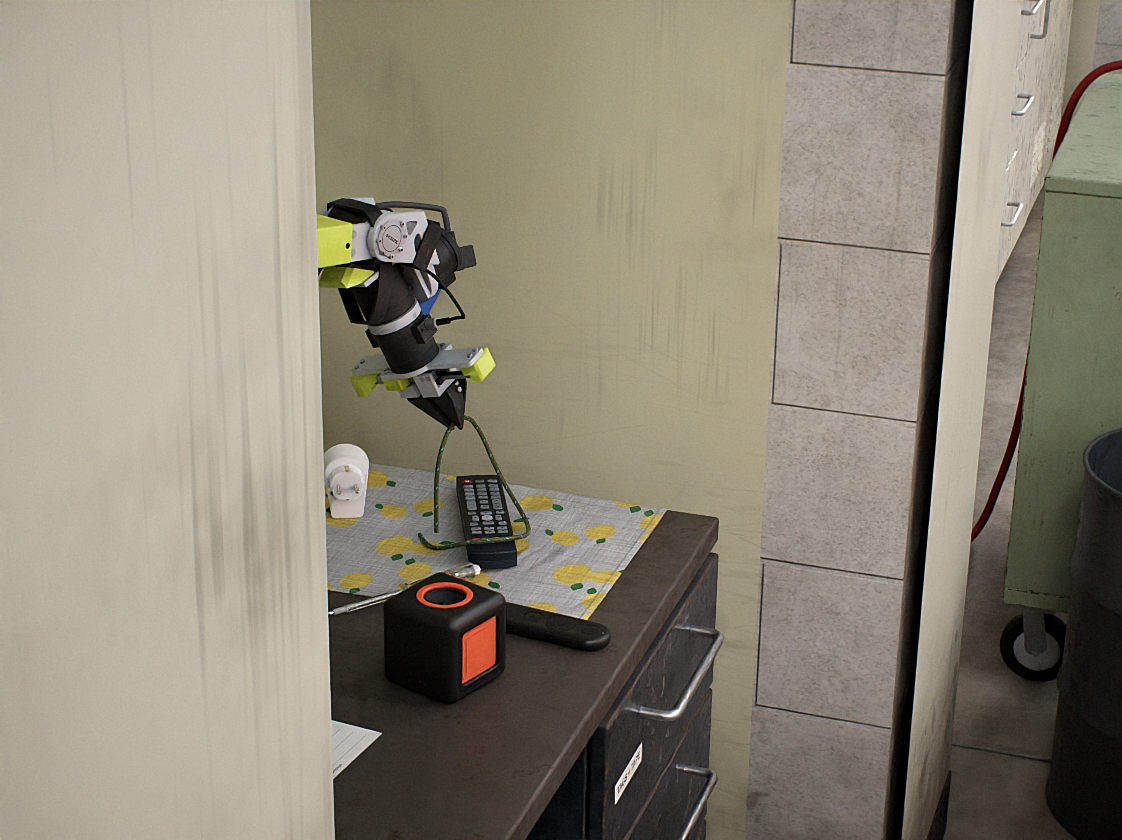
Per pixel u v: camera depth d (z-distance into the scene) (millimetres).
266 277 710
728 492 2573
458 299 2599
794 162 2401
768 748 2681
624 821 2116
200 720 707
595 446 2609
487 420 2645
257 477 724
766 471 2547
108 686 643
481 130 2511
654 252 2494
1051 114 6204
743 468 2555
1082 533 3040
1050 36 5877
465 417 2260
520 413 2627
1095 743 3064
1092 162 3293
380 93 2536
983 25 2374
